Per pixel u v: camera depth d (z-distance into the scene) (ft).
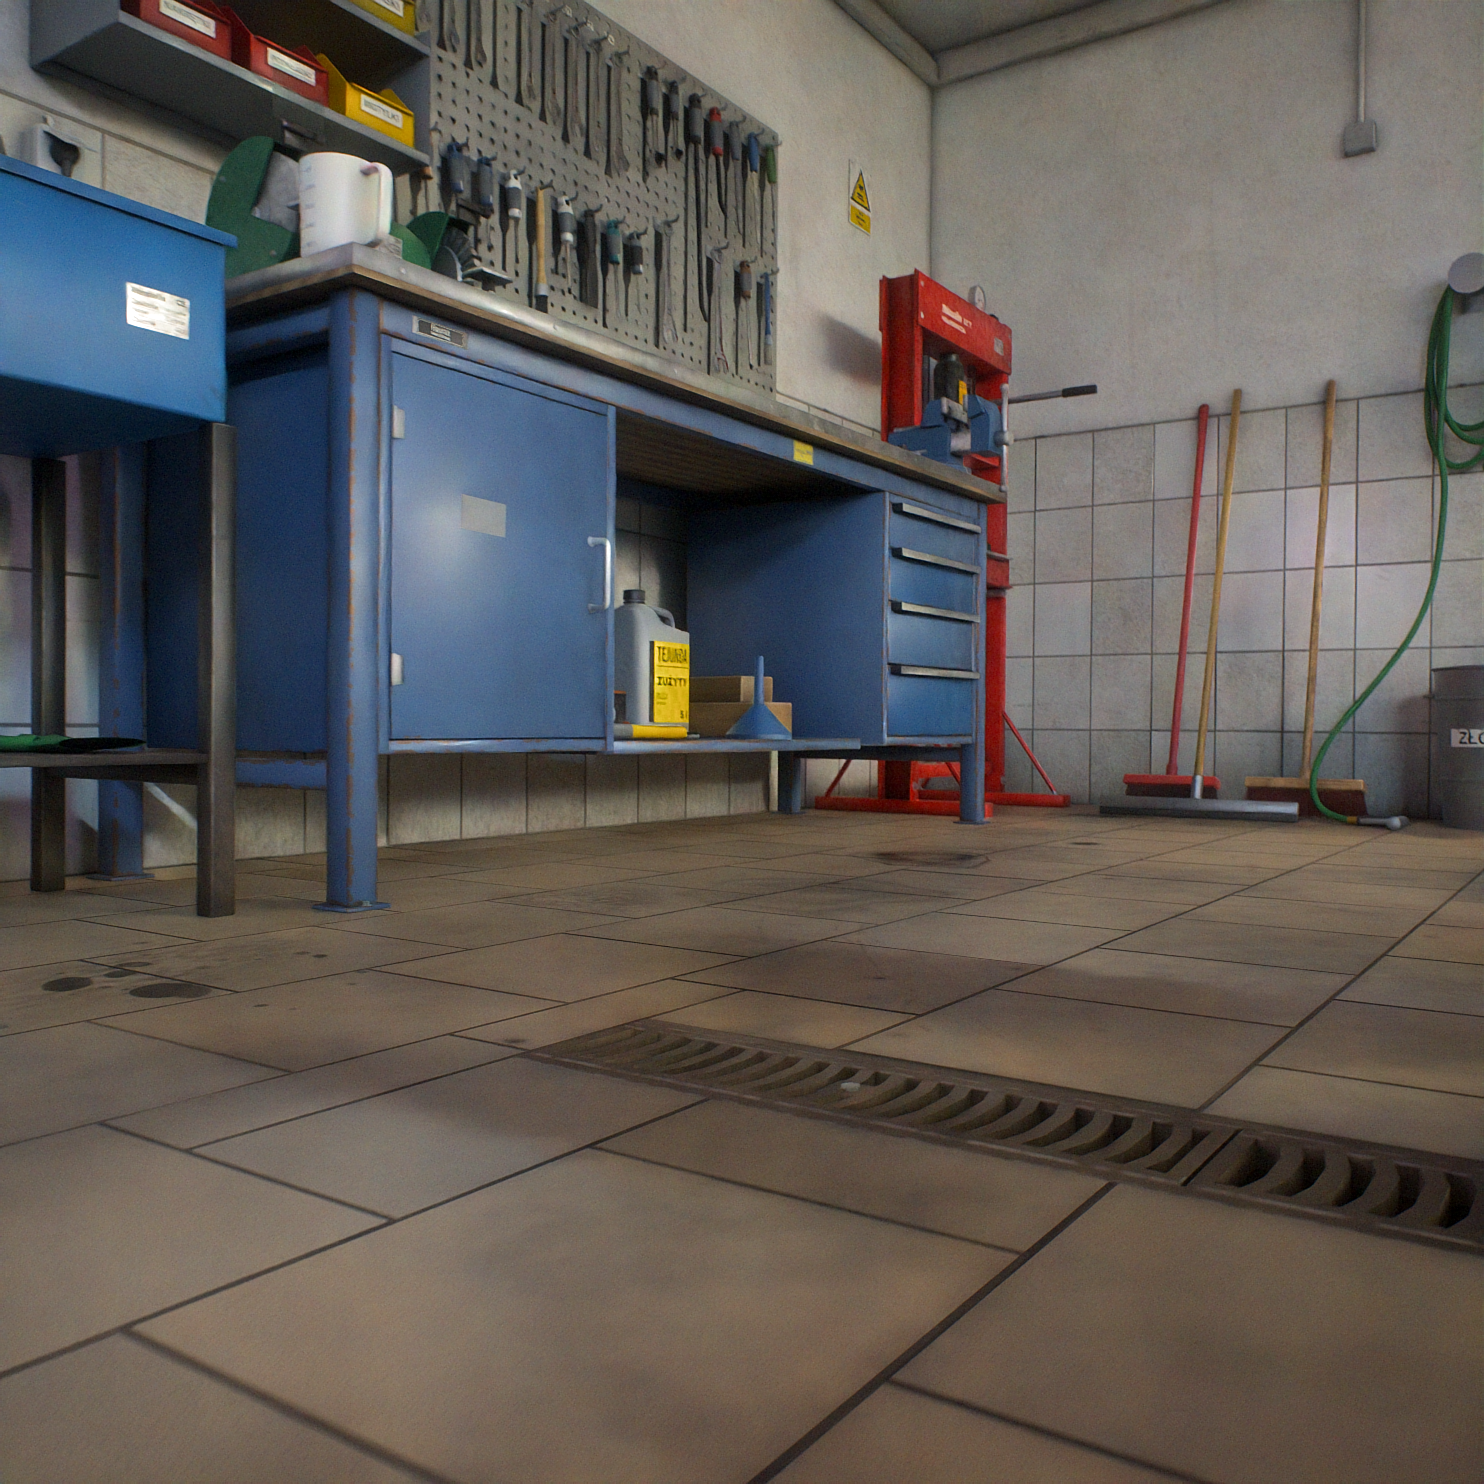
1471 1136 2.724
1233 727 13.323
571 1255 2.079
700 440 8.888
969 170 14.946
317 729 6.165
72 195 5.030
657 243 10.953
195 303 5.459
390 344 5.953
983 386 14.092
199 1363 1.723
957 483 10.488
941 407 10.509
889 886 6.860
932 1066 3.262
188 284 5.432
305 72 7.203
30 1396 1.636
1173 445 13.652
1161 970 4.557
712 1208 2.285
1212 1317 1.879
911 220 14.840
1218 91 13.391
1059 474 14.350
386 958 4.661
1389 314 12.506
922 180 15.050
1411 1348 1.790
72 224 5.031
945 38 14.833
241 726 6.496
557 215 9.952
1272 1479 1.475
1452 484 12.205
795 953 4.829
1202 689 13.495
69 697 6.993
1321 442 12.844
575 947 4.925
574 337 6.745
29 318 4.903
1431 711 12.310
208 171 7.631
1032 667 14.537
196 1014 3.753
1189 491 13.562
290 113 7.389
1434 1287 1.986
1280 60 13.052
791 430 8.562
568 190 10.051
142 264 5.266
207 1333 1.804
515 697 6.637
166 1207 2.268
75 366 5.048
